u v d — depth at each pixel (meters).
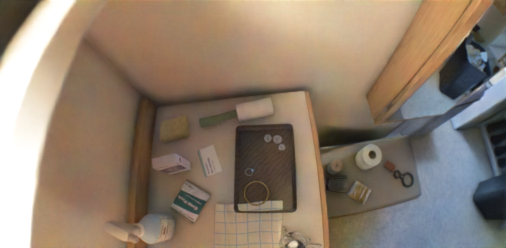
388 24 0.388
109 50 0.441
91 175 0.385
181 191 0.539
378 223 1.132
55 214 0.262
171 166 0.515
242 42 0.465
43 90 0.064
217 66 0.543
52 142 0.290
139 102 0.631
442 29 0.272
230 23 0.410
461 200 1.016
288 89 0.661
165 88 0.624
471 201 0.982
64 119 0.326
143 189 0.547
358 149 0.950
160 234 0.438
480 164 1.073
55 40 0.069
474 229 0.879
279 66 0.552
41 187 0.247
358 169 0.909
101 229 0.374
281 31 0.434
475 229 0.875
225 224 0.501
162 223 0.453
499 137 0.992
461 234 0.904
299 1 0.358
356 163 0.918
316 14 0.386
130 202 0.495
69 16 0.076
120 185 0.484
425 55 0.344
